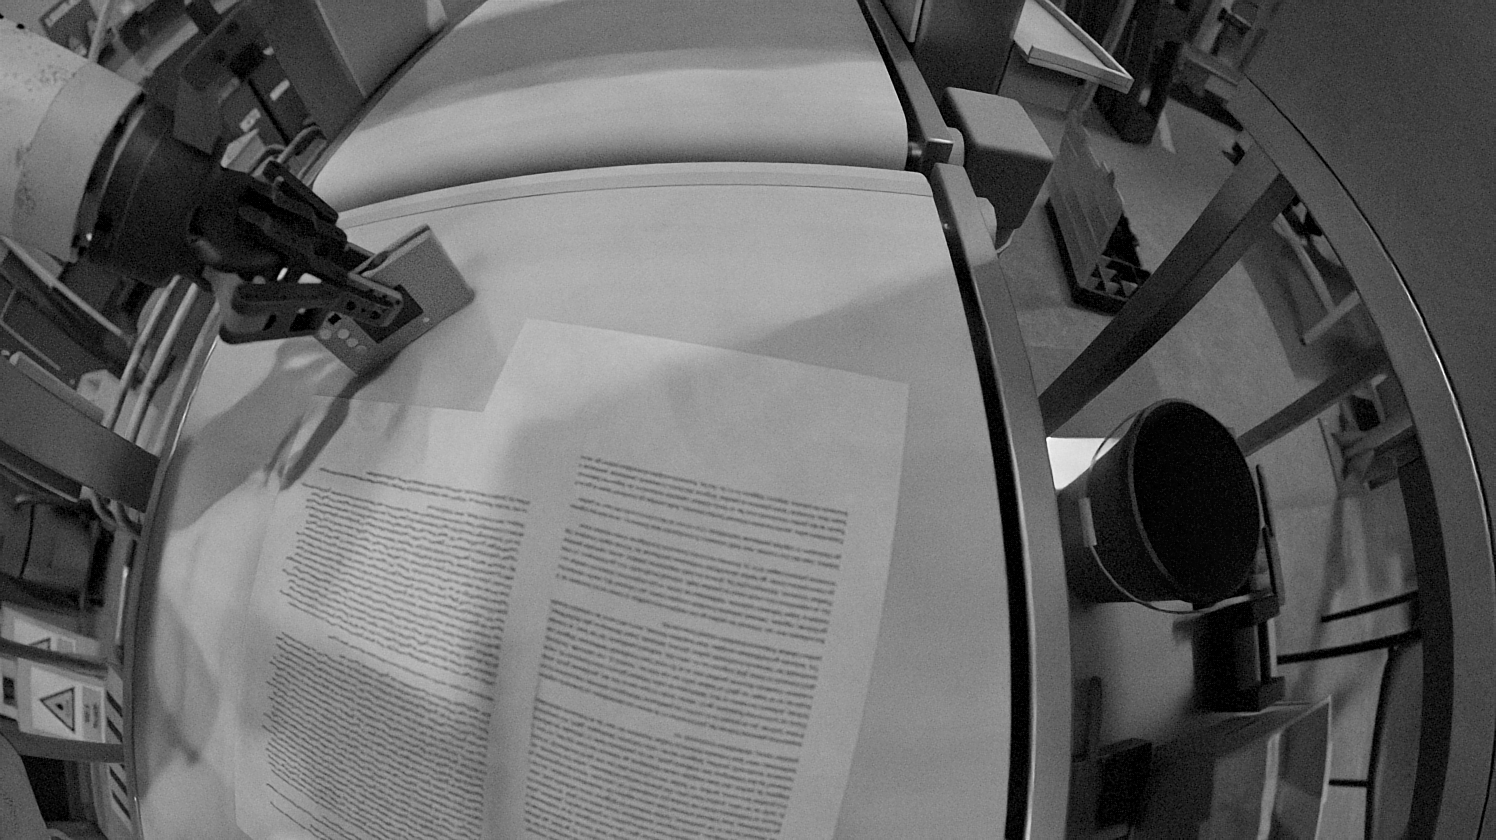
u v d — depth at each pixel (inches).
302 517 8.31
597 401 9.34
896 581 7.81
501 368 9.75
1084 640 23.21
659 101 14.03
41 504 18.01
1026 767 6.43
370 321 8.37
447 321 10.37
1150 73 78.80
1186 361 41.40
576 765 6.57
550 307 10.38
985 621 7.43
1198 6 93.45
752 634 7.52
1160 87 49.61
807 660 7.31
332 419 9.34
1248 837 12.79
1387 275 4.10
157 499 8.50
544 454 8.87
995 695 6.88
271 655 6.92
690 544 8.16
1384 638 13.15
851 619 7.57
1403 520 29.45
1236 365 41.21
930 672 7.14
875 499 8.41
